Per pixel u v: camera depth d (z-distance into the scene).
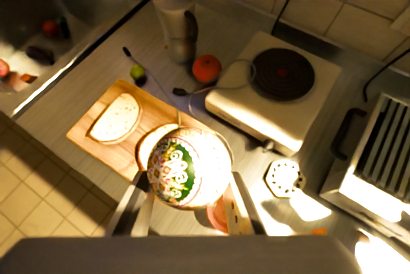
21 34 0.968
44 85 0.573
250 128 0.464
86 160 0.492
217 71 0.525
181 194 0.088
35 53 0.928
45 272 0.050
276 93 0.467
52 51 0.985
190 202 0.092
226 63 0.591
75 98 0.555
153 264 0.053
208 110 0.515
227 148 0.498
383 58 0.507
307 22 0.541
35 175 1.395
